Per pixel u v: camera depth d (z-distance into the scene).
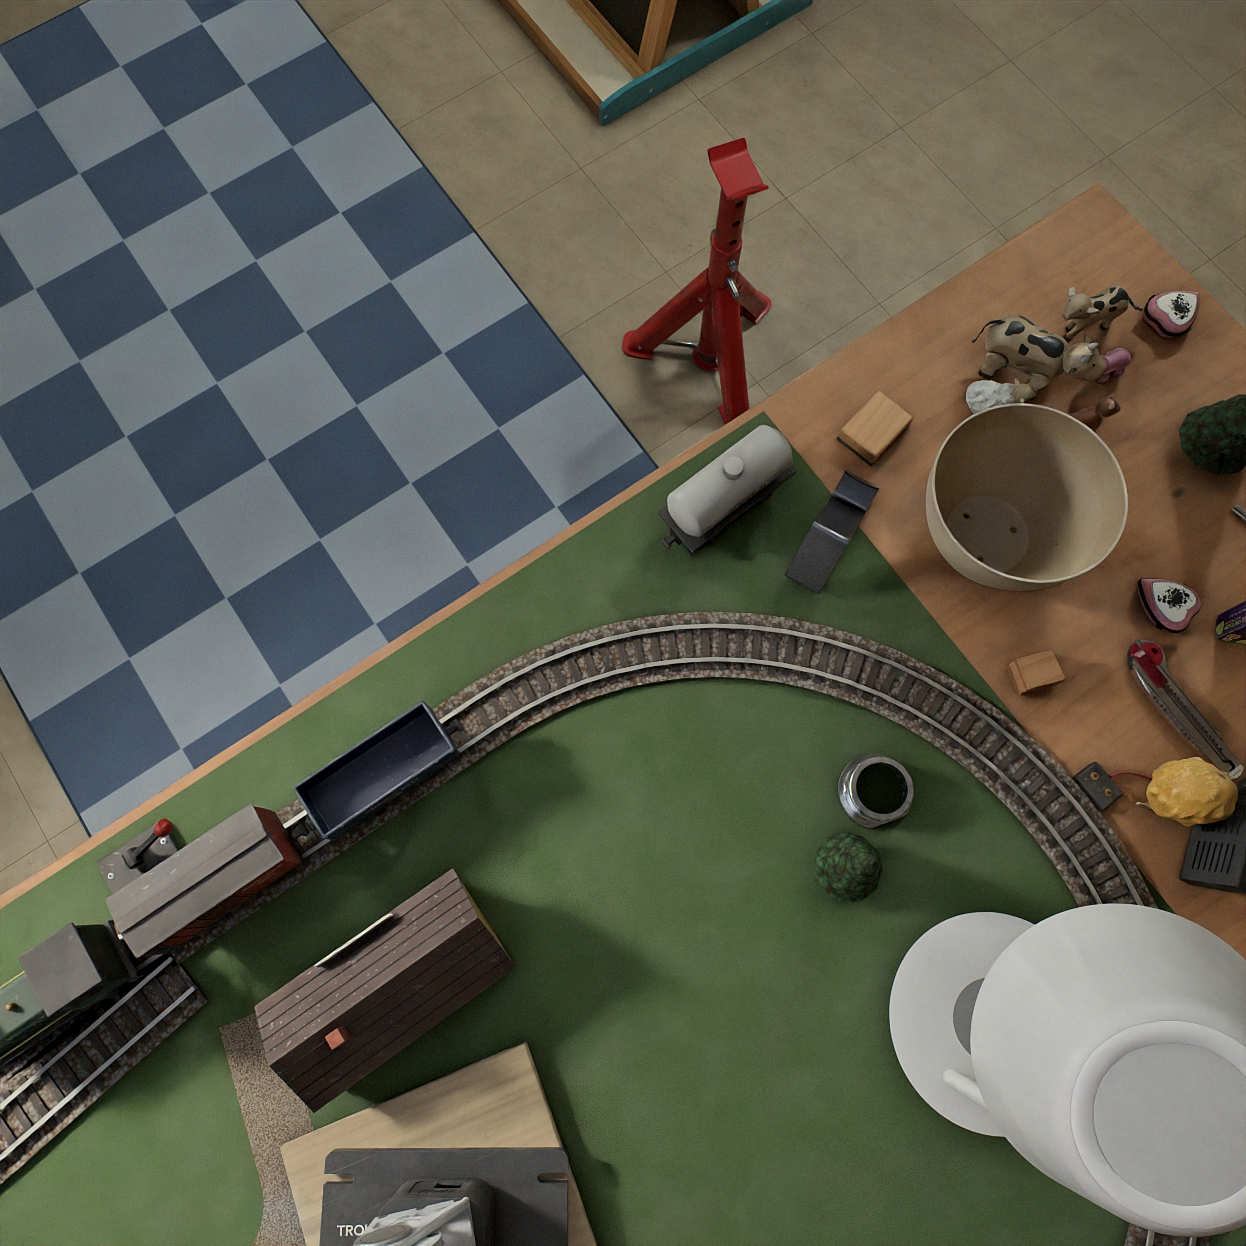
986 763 0.962
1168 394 1.083
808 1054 0.903
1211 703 0.990
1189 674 0.998
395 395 1.926
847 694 0.988
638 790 0.969
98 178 2.067
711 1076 0.899
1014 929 0.915
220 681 1.774
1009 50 2.152
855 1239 0.863
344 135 2.093
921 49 2.154
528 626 1.014
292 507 1.864
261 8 2.186
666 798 0.966
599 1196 0.873
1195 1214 0.559
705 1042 0.906
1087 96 2.118
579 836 0.957
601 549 1.037
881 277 2.000
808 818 0.961
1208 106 2.109
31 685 1.773
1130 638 1.008
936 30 2.168
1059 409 1.079
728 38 2.112
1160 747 0.978
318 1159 0.868
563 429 1.905
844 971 0.922
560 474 1.880
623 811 0.963
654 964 0.925
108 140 2.092
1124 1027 0.572
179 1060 0.904
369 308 1.979
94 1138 0.887
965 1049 0.889
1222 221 2.031
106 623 1.804
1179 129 2.094
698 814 0.962
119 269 2.007
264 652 1.788
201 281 1.998
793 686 0.996
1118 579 1.026
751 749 0.979
